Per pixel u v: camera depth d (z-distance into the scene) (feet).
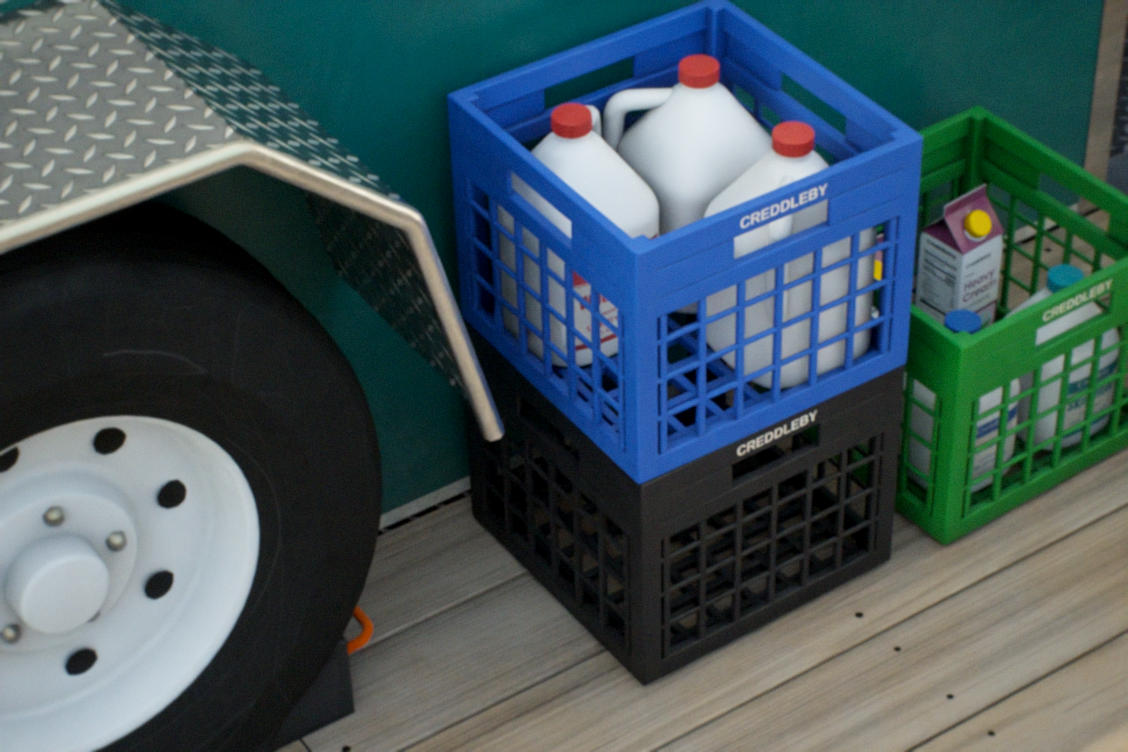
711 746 8.257
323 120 8.003
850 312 8.015
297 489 7.544
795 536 9.046
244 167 7.922
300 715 8.266
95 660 7.765
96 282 6.782
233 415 7.253
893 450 8.553
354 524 7.746
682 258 7.443
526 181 7.774
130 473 7.474
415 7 7.975
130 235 7.031
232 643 7.784
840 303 7.962
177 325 6.939
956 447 8.656
